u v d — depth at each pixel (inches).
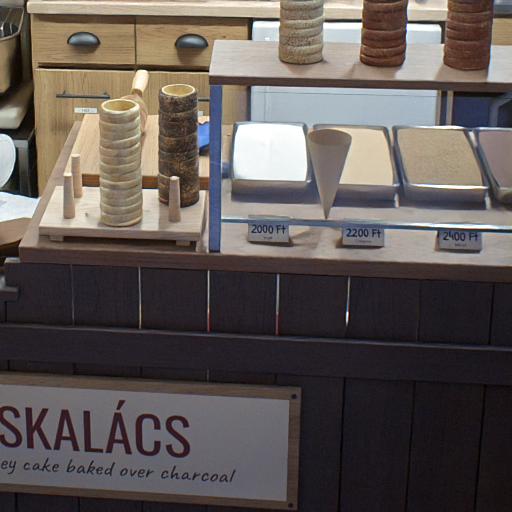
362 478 84.04
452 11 76.04
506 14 142.93
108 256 80.83
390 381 81.42
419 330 79.97
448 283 78.65
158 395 83.18
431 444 82.52
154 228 80.97
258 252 79.98
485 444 82.06
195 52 143.32
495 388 80.65
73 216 82.69
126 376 83.75
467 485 83.20
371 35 76.88
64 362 83.26
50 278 82.00
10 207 135.05
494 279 78.08
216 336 81.25
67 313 82.69
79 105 147.15
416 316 79.69
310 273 79.50
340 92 141.11
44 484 86.59
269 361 81.35
